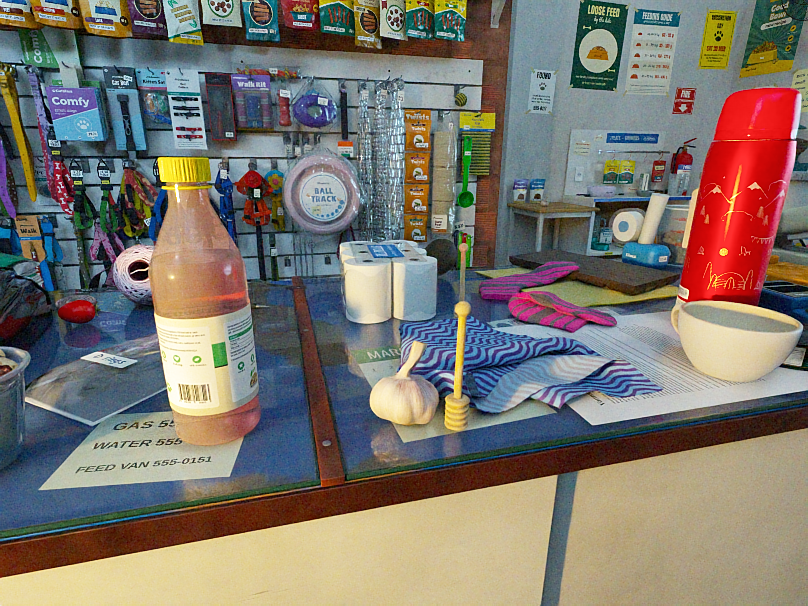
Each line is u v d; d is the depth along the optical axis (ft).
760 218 1.744
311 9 5.185
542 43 11.052
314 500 1.069
